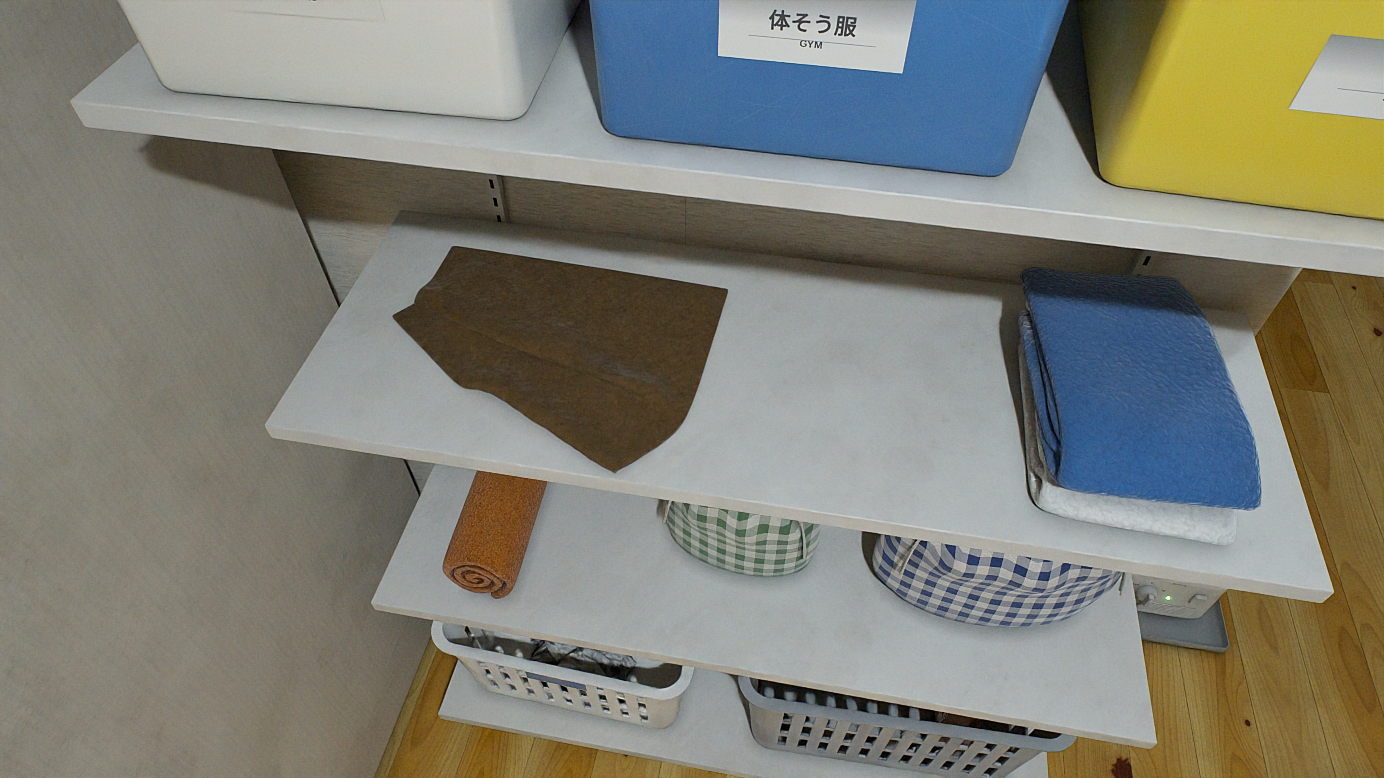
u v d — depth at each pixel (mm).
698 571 1129
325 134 550
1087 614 1091
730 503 780
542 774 1445
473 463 809
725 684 1421
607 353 880
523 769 1451
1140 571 743
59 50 674
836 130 507
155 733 893
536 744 1476
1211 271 909
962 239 937
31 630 724
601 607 1097
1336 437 1896
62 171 692
